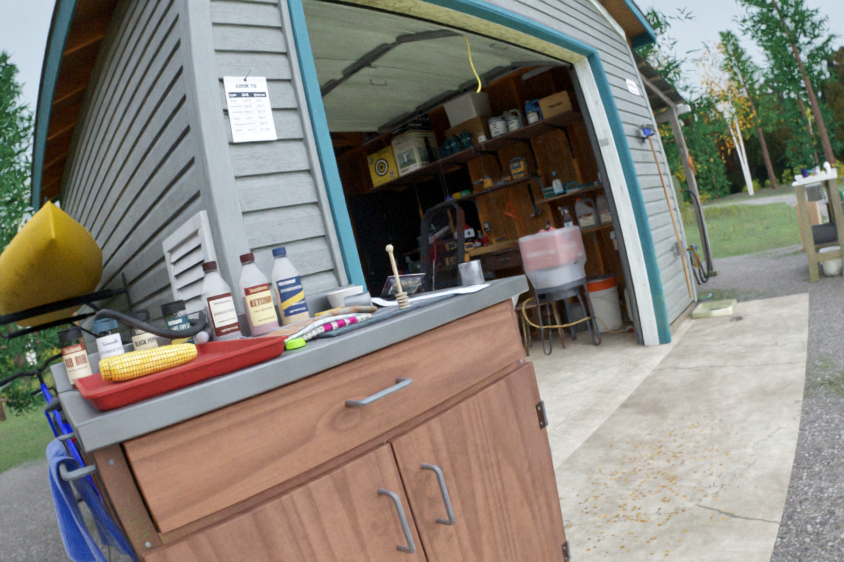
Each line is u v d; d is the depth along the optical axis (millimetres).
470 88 4048
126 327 2366
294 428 645
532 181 4906
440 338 860
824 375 1820
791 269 4290
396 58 3136
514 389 985
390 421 761
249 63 1332
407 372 799
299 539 617
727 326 3198
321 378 688
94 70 2239
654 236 3394
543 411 1043
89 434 438
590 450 2050
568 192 4325
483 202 5312
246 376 589
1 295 1602
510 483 941
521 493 962
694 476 1530
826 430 1389
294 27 1425
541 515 1003
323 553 637
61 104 2645
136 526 483
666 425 2035
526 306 4081
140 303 2054
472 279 1039
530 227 5040
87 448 433
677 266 3714
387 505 730
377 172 5485
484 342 939
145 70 1535
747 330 2943
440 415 837
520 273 5242
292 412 648
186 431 540
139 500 494
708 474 1503
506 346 984
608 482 1720
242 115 1299
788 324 2731
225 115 1277
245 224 1282
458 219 4681
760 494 1242
